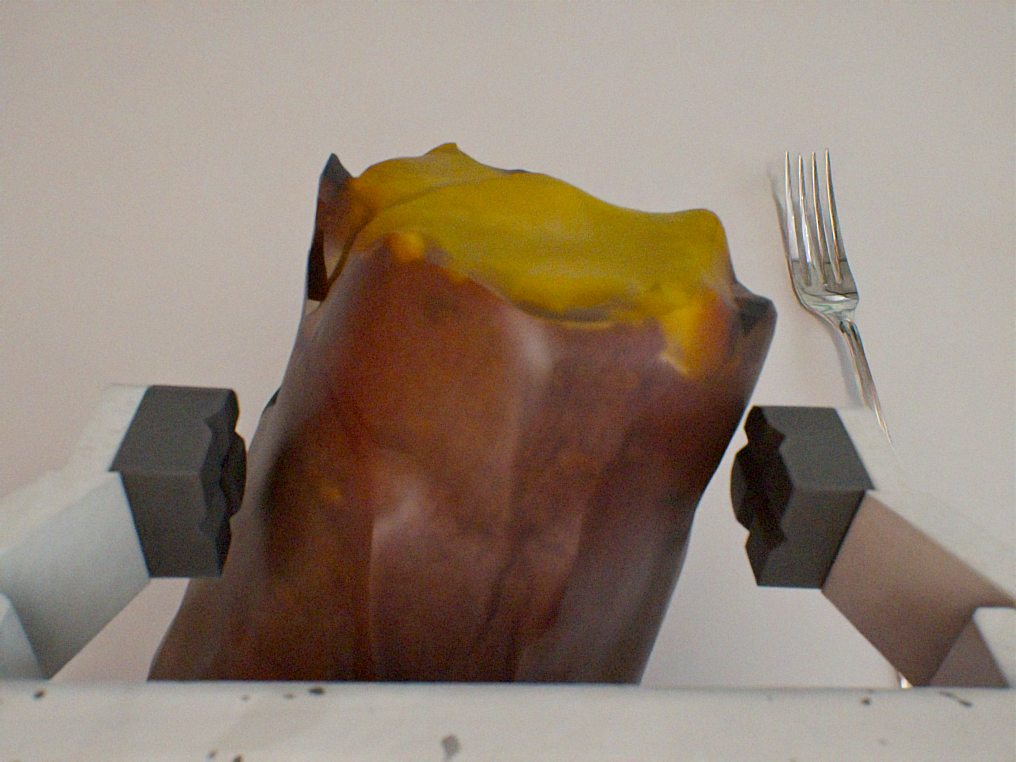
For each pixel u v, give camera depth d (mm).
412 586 96
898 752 64
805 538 104
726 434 110
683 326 97
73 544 90
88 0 330
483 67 336
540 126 329
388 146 321
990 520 293
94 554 93
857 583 104
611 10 350
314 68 329
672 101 338
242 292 297
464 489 94
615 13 350
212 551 102
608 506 99
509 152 324
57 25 325
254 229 305
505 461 94
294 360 112
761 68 347
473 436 94
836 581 107
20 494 89
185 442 97
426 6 343
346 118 323
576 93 336
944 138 344
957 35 362
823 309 308
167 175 309
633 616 111
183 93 320
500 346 92
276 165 314
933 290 321
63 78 318
